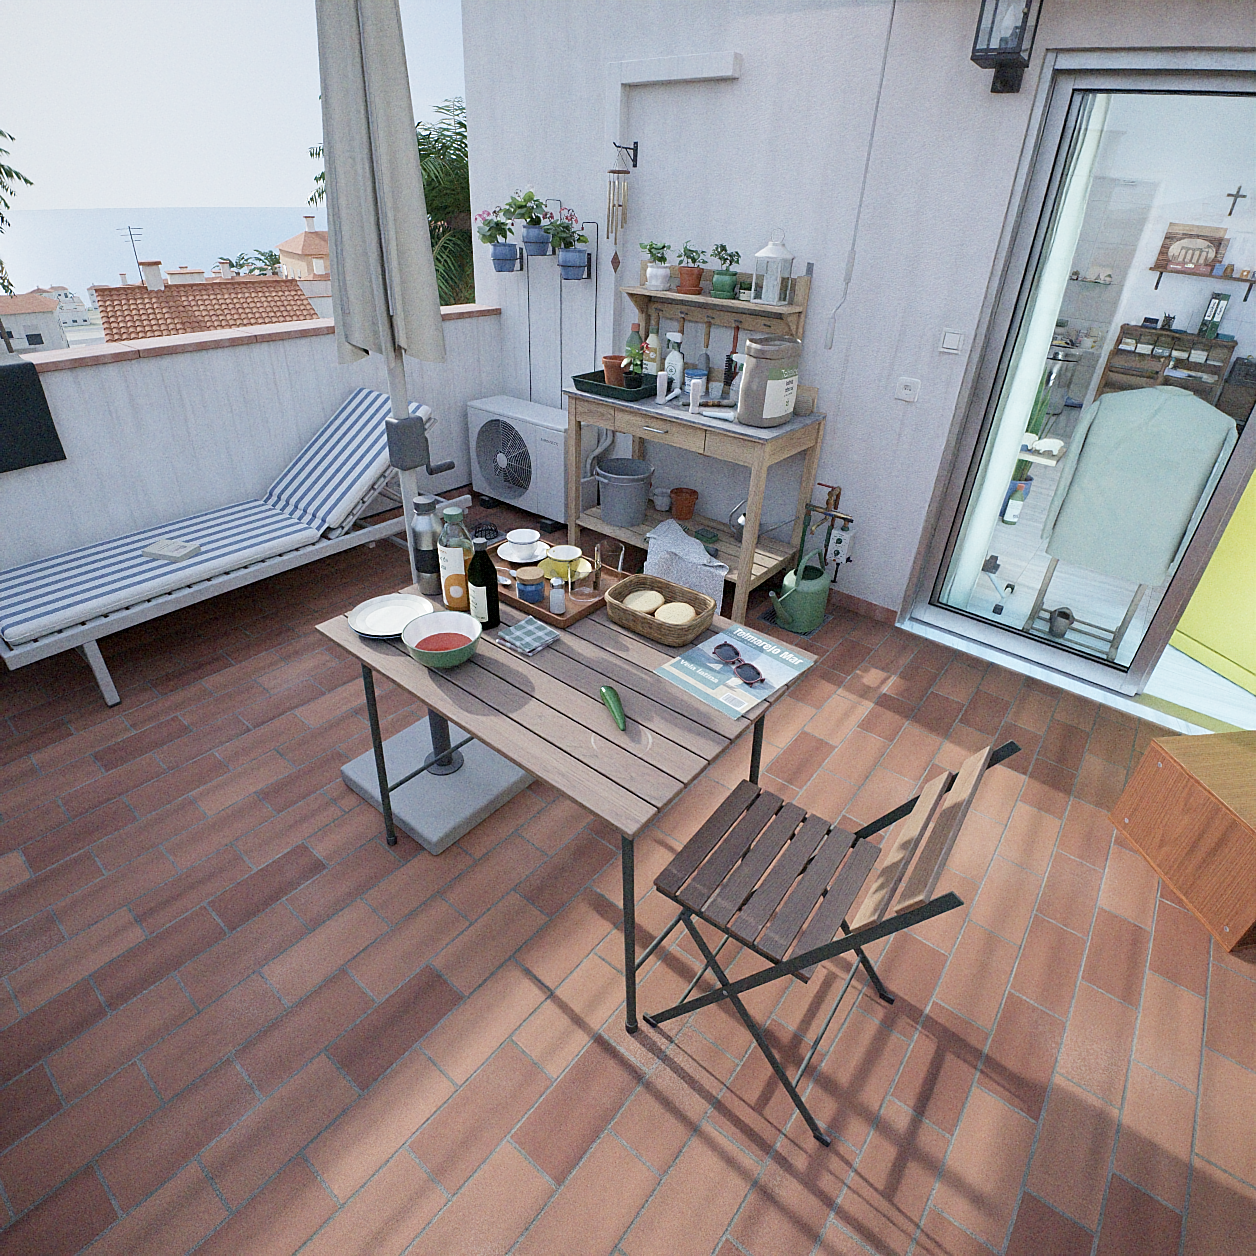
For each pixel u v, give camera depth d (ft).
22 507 8.027
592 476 12.128
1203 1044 4.907
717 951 5.146
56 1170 3.936
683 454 11.294
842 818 6.808
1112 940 5.683
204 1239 3.723
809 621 9.713
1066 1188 4.114
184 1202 3.868
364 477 9.508
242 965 5.200
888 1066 4.771
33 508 8.122
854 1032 4.979
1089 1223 3.947
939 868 3.168
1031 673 9.158
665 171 9.572
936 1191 4.108
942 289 8.011
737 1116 4.468
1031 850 6.523
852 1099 4.576
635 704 4.356
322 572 10.753
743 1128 4.406
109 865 5.901
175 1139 4.152
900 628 10.030
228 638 9.060
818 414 9.338
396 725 7.724
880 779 7.305
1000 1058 4.827
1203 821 5.821
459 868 6.106
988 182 7.299
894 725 8.097
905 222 7.971
